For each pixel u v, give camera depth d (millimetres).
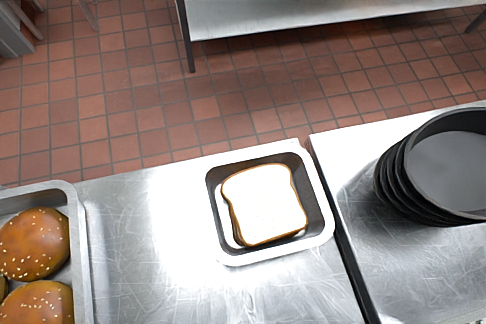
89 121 1516
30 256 376
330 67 1707
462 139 428
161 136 1500
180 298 411
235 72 1667
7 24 1457
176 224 449
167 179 475
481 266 442
